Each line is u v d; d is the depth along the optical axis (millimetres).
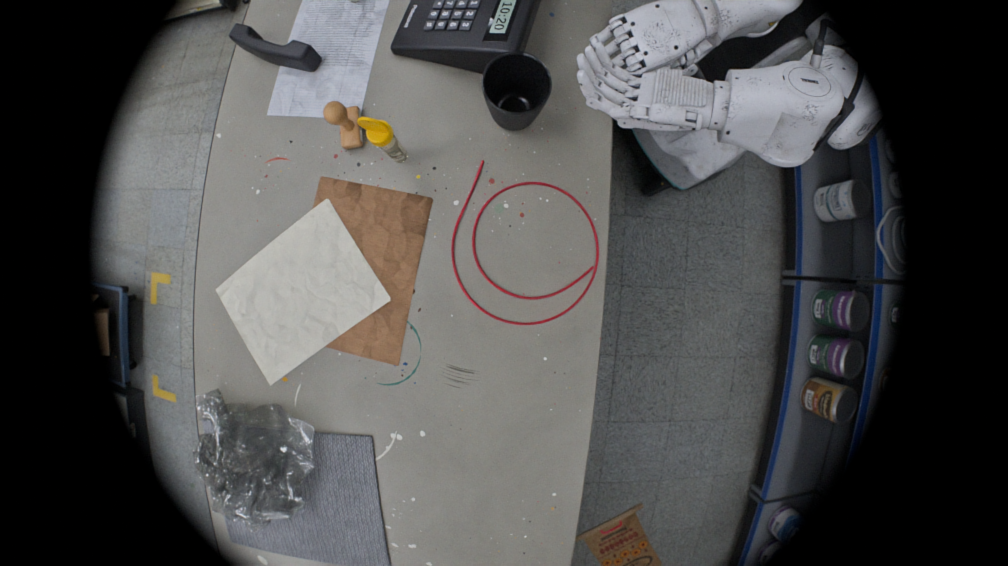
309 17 476
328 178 465
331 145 468
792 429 1222
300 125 469
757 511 1233
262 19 476
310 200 465
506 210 466
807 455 1217
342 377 456
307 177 466
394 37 455
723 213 1395
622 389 1366
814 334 1238
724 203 1397
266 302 458
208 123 1401
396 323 458
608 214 466
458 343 459
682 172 1069
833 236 1254
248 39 427
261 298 458
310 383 455
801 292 1240
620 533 1334
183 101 1405
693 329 1376
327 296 458
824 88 237
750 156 1406
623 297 1380
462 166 468
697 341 1375
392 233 463
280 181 466
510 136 469
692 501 1346
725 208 1396
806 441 1219
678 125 304
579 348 459
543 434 455
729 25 303
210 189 465
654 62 355
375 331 457
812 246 1252
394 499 449
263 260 460
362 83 471
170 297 1368
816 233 1254
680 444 1357
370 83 472
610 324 1376
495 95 450
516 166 468
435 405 455
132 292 1368
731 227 1394
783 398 1256
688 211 1395
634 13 346
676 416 1362
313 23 475
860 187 1068
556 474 452
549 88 387
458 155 468
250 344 455
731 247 1390
